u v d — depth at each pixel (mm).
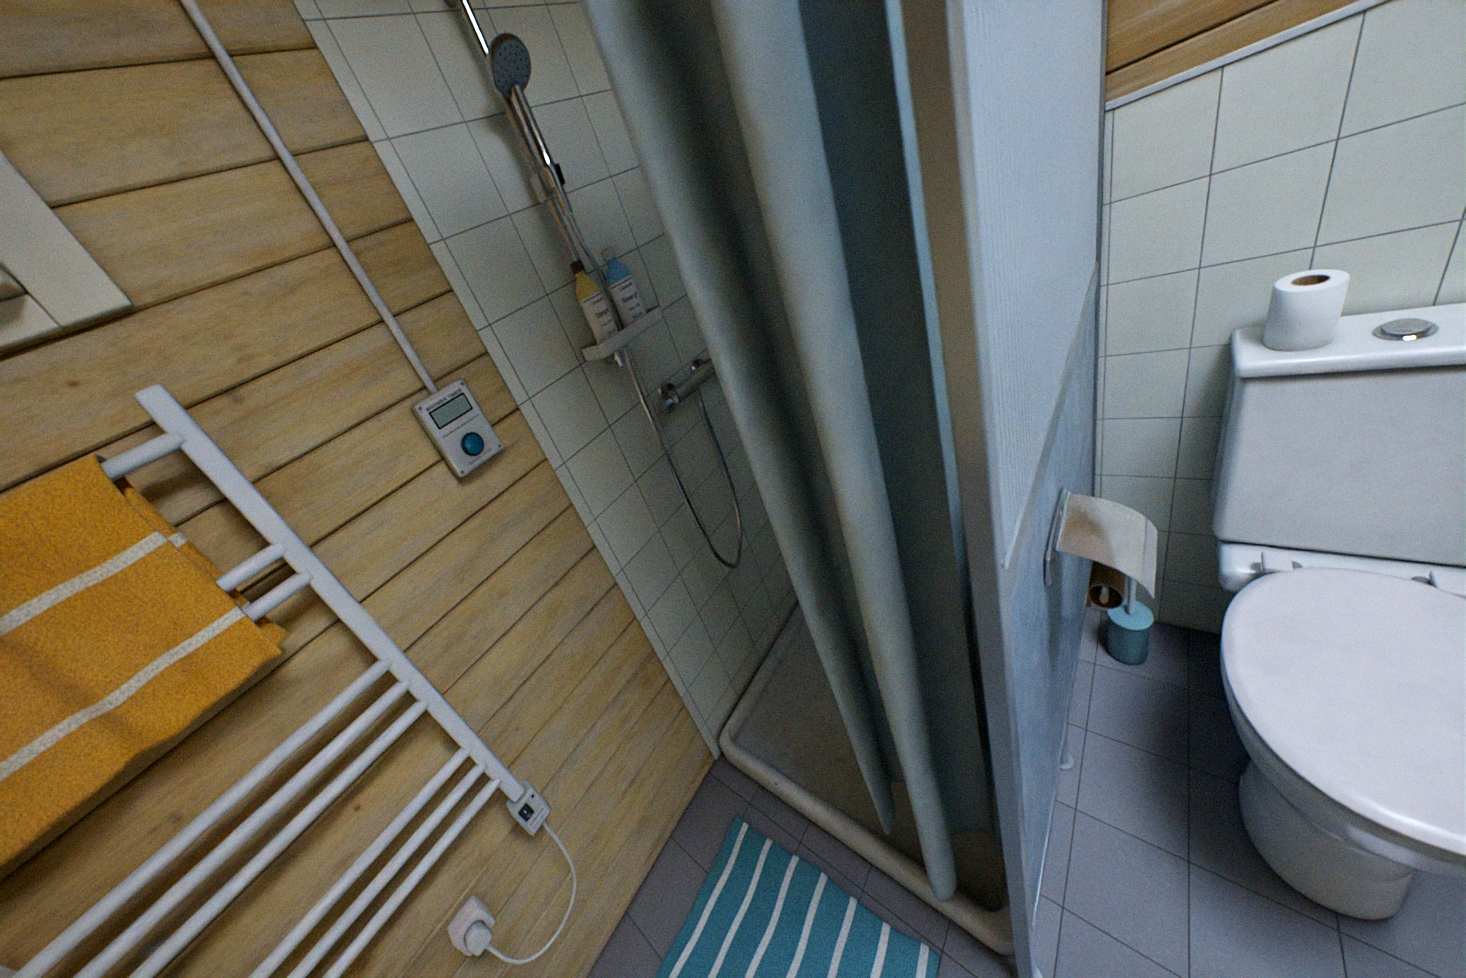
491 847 1023
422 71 837
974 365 353
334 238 754
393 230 825
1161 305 983
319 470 771
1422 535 813
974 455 391
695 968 1148
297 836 780
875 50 453
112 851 636
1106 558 661
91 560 554
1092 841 1042
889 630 627
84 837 618
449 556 925
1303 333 791
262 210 704
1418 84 682
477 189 916
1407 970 770
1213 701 1148
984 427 374
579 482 1120
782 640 1748
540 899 1118
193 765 687
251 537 717
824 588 778
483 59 873
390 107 806
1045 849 945
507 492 1002
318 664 786
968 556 451
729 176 549
